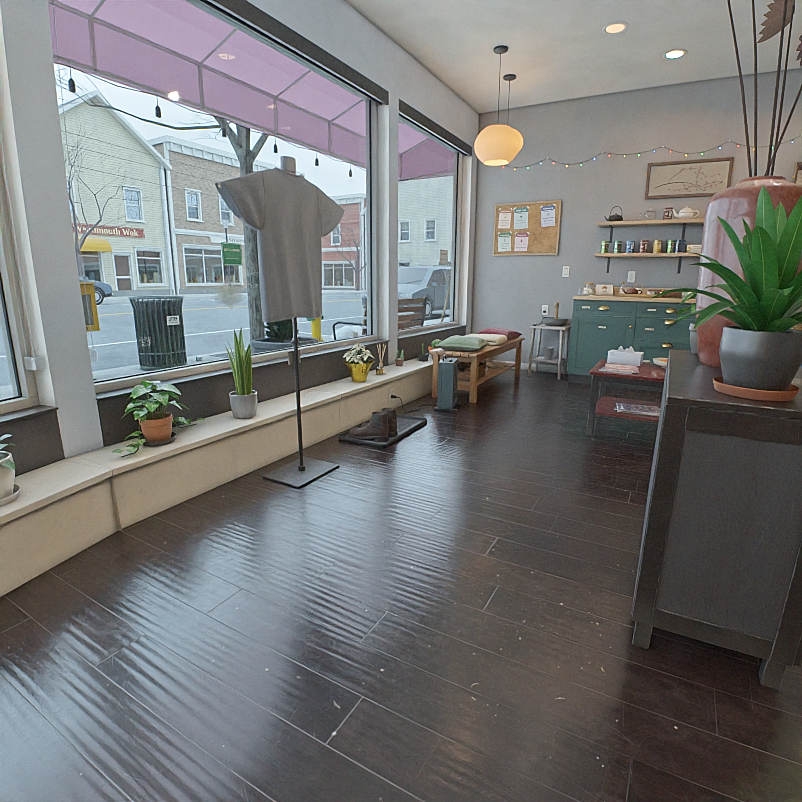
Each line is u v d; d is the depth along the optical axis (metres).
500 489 2.377
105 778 0.946
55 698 1.134
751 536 1.125
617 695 1.169
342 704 1.146
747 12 3.093
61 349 1.916
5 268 1.781
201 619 1.435
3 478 1.537
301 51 2.843
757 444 1.080
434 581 1.639
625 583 1.623
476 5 3.163
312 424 2.984
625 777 0.962
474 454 2.862
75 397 1.989
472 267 5.693
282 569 1.699
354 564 1.736
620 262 4.912
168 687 1.183
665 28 3.368
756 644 1.160
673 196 4.533
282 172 2.136
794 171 4.041
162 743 1.031
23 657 1.258
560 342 5.013
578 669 1.254
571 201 5.022
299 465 2.566
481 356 4.124
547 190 5.118
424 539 1.910
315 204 2.360
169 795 0.919
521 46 3.729
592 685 1.201
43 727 1.054
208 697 1.157
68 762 0.975
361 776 0.970
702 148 4.346
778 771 0.958
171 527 1.978
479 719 1.107
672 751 1.016
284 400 2.989
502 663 1.277
